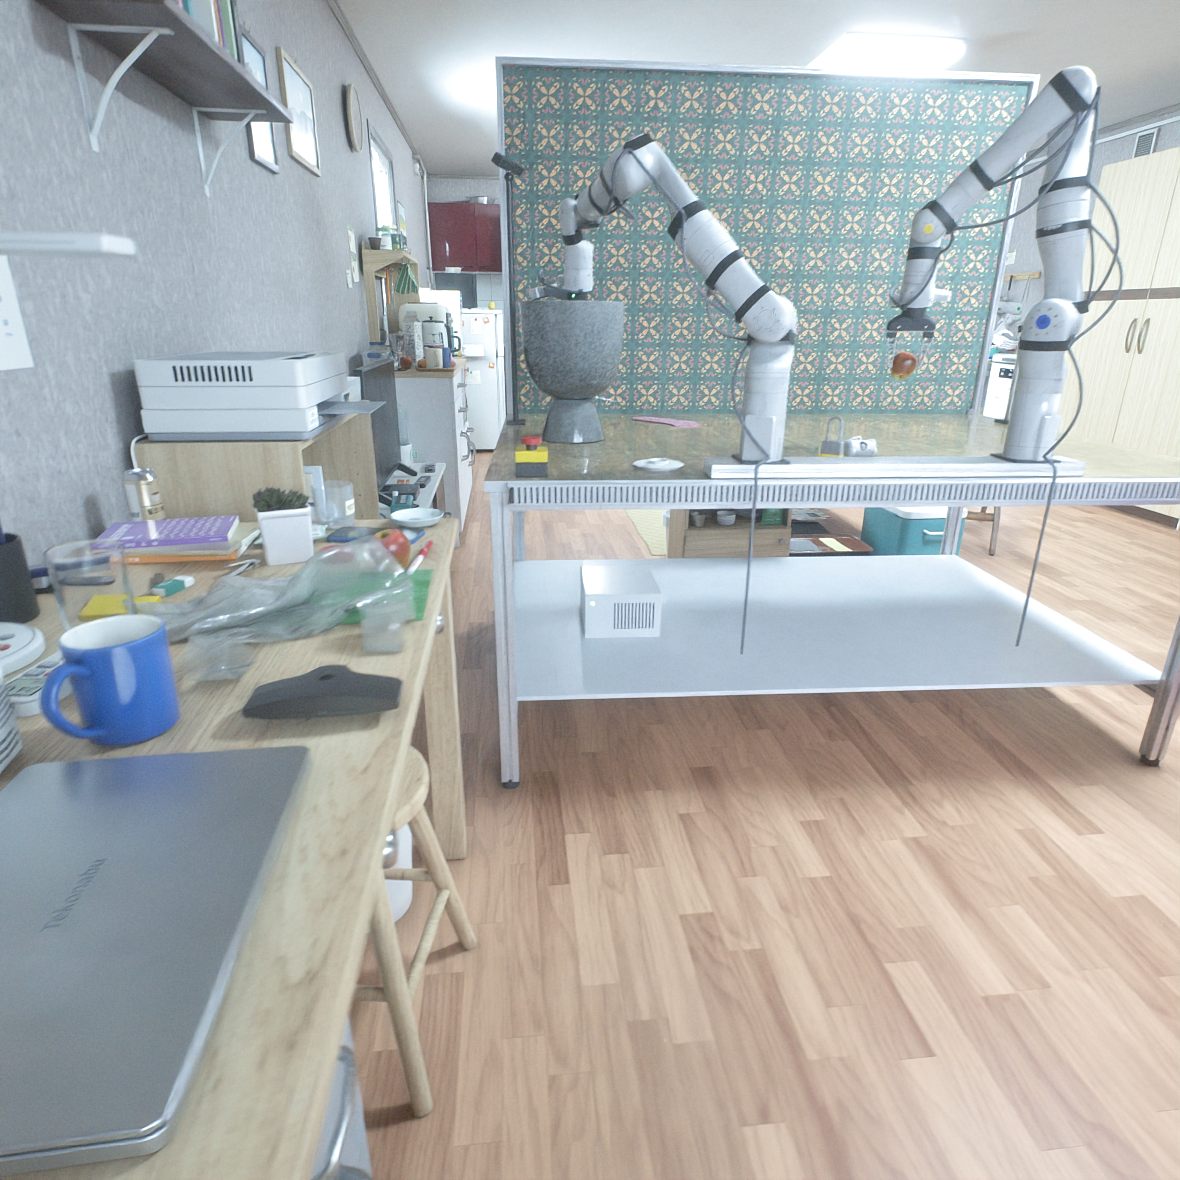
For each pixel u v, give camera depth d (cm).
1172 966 134.8
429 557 118.2
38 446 115.2
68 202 125.3
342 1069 78.0
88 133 131.9
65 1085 34.9
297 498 116.0
